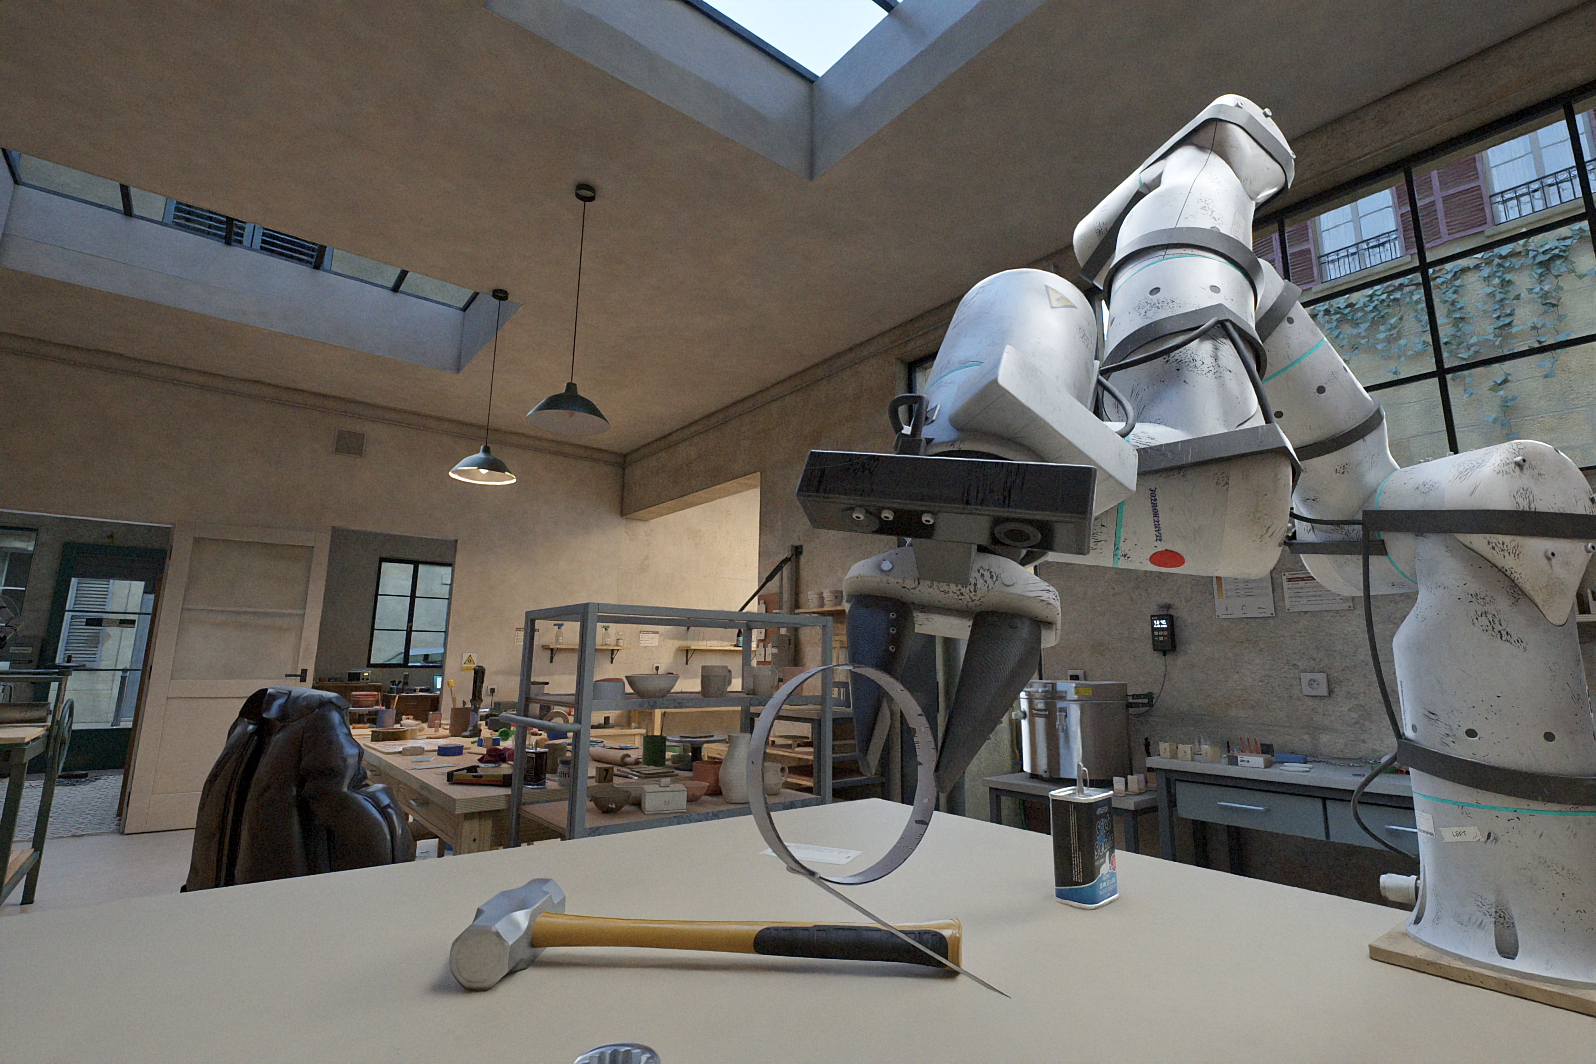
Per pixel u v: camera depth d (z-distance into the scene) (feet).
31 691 23.986
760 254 12.628
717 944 1.949
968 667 1.032
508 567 21.982
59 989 1.772
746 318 14.977
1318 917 2.387
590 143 9.956
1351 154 9.182
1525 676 1.950
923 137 9.776
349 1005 1.712
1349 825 6.876
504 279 13.534
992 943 2.141
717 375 17.949
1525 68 7.973
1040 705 9.616
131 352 16.915
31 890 11.373
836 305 14.391
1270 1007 1.750
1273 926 2.301
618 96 9.120
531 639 7.021
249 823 4.592
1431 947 2.006
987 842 3.367
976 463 1.007
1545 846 1.876
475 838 6.874
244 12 7.967
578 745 5.756
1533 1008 1.752
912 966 1.972
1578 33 7.671
